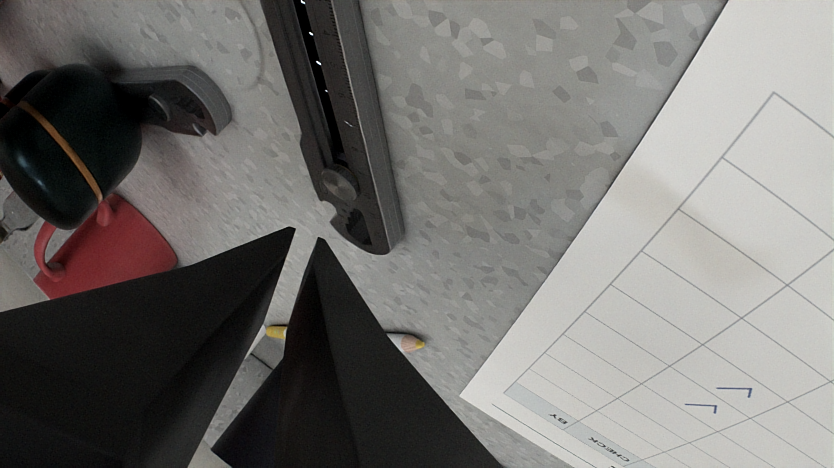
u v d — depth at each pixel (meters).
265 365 0.587
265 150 0.228
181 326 0.069
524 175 0.153
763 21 0.084
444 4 0.125
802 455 0.168
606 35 0.108
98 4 0.220
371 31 0.145
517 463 0.354
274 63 0.180
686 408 0.191
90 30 0.244
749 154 0.106
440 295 0.234
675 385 0.184
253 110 0.210
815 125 0.092
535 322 0.206
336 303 0.096
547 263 0.177
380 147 0.175
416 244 0.214
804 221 0.108
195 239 0.391
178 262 0.483
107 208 0.421
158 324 0.067
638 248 0.147
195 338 0.068
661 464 0.237
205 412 0.090
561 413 0.254
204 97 0.209
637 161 0.126
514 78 0.131
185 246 0.425
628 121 0.120
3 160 0.218
